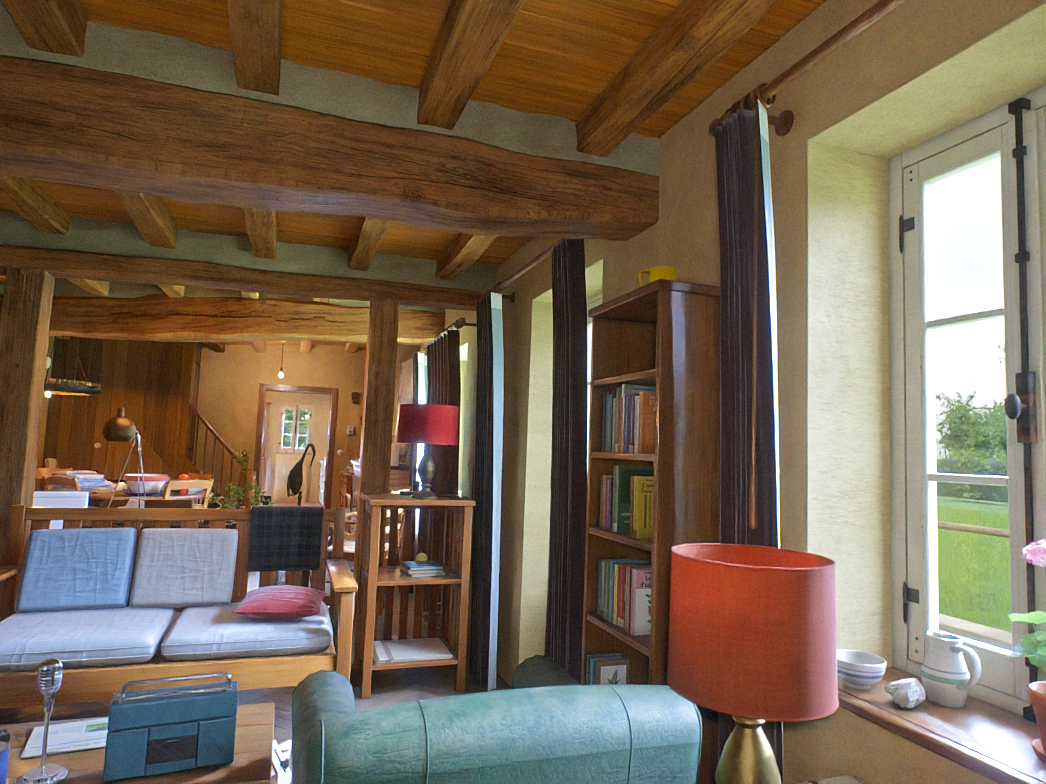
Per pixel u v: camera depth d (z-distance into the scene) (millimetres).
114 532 3429
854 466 1711
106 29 1903
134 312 5354
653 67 1853
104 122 1867
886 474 1744
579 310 2672
